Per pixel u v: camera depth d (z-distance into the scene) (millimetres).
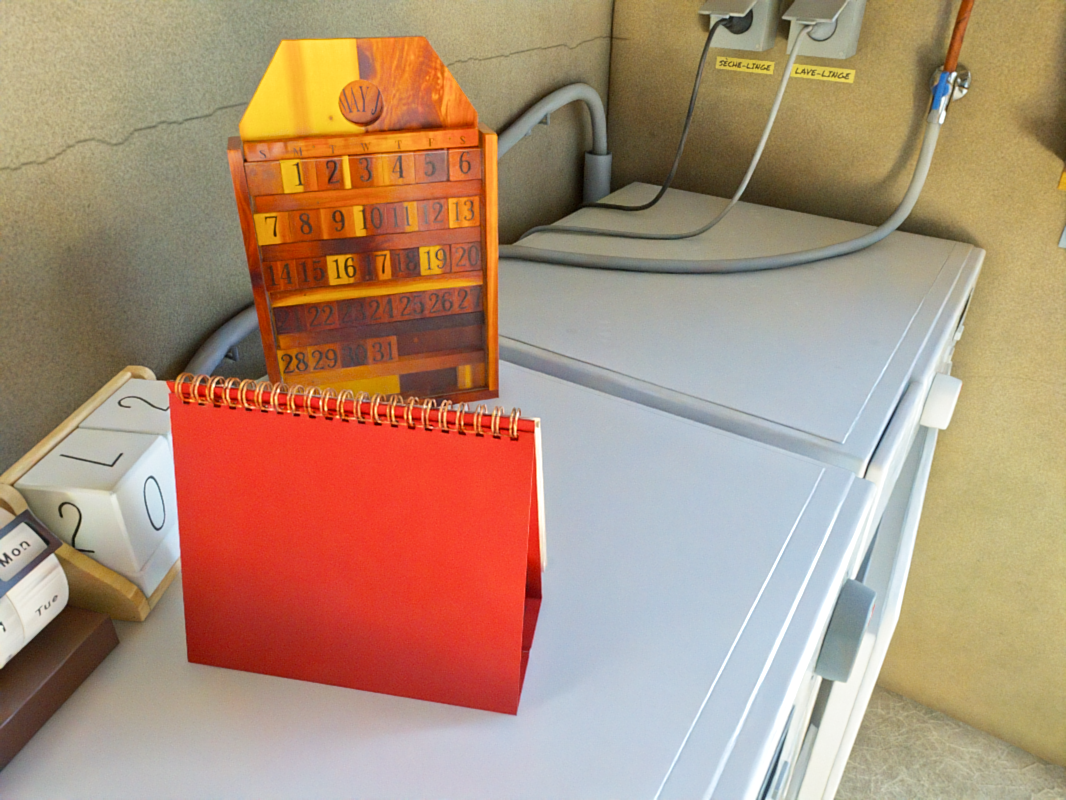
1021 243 1030
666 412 679
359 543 404
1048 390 1088
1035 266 1033
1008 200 1018
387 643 417
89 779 383
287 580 417
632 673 441
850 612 530
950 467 1211
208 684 431
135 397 517
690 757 399
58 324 632
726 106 1166
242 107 715
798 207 1170
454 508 390
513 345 782
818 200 1150
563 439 638
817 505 573
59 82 580
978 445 1173
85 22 583
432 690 420
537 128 1126
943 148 1034
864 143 1084
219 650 437
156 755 394
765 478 597
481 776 387
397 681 423
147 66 631
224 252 744
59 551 447
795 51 946
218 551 420
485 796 378
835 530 553
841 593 540
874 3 1007
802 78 1092
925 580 1317
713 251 1005
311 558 411
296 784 382
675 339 793
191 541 421
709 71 1158
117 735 404
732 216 1125
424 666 417
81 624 436
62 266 621
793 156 1143
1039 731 1320
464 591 401
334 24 773
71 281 631
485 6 954
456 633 409
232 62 693
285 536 410
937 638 1352
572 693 429
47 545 407
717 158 1207
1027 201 1007
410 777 386
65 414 660
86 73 594
